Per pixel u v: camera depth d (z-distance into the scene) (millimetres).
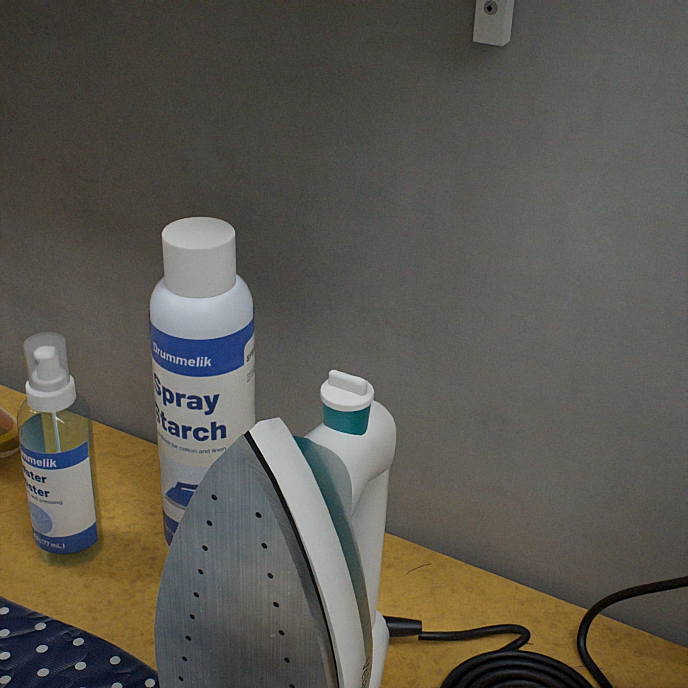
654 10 565
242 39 693
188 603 556
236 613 540
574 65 598
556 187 636
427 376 744
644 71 582
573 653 721
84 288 869
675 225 612
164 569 553
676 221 611
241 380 708
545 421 715
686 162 593
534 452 730
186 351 682
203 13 698
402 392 761
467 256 686
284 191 731
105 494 840
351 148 691
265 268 770
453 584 771
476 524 784
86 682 687
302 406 813
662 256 624
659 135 593
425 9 625
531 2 594
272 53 687
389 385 764
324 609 524
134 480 856
